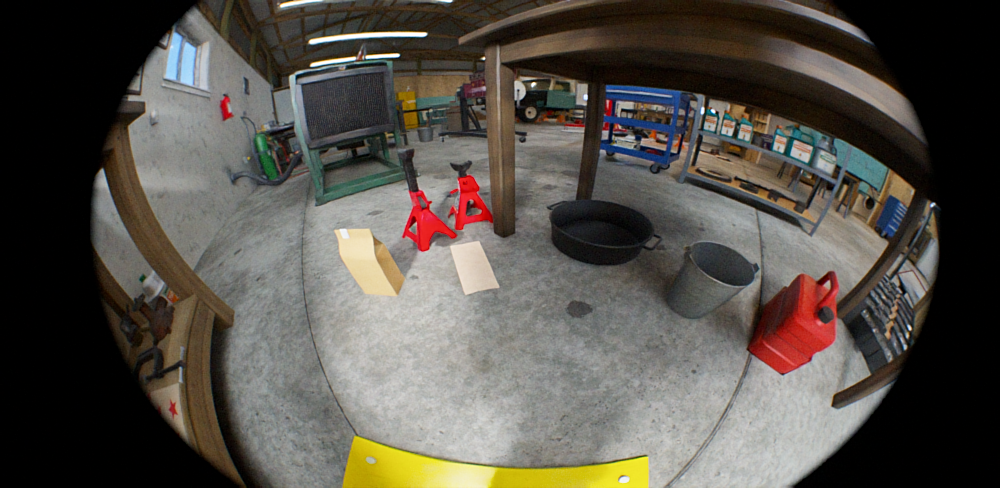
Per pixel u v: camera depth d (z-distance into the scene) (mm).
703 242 499
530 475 164
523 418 293
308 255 719
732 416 190
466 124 3135
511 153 657
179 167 407
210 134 748
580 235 856
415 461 174
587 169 1006
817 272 510
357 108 1109
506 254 760
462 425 273
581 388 350
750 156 3767
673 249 765
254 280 545
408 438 227
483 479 154
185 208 496
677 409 260
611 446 214
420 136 3247
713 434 168
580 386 354
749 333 384
